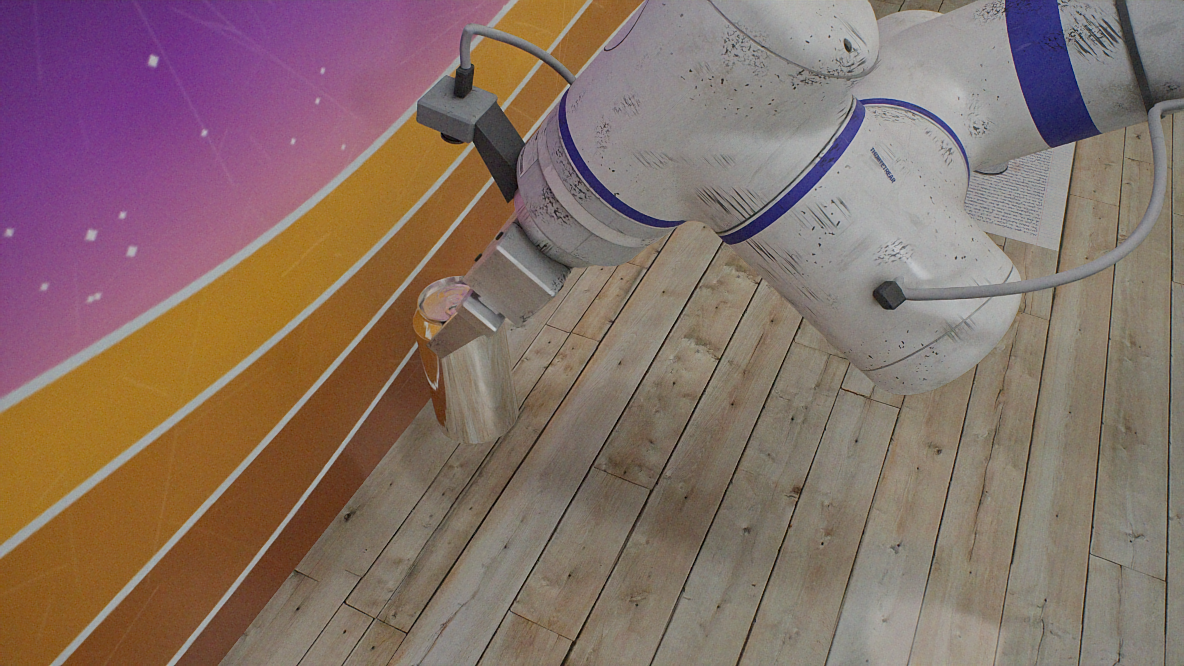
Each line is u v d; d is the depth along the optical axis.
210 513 0.606
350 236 0.657
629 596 0.711
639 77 0.421
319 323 0.655
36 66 0.395
